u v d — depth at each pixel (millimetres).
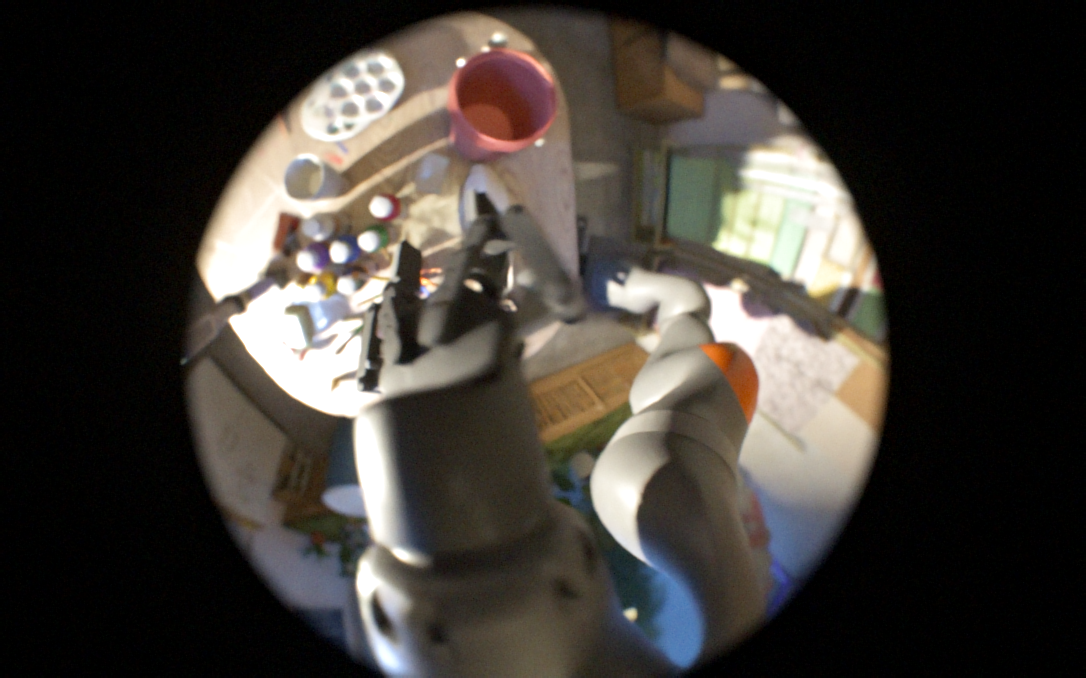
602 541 1249
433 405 54
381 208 256
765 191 610
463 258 81
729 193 801
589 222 1320
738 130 583
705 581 51
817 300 563
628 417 1781
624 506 125
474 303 81
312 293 267
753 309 956
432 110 270
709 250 1185
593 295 874
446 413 54
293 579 640
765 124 436
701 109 652
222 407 573
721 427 146
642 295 674
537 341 763
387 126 254
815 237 519
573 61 608
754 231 775
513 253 552
